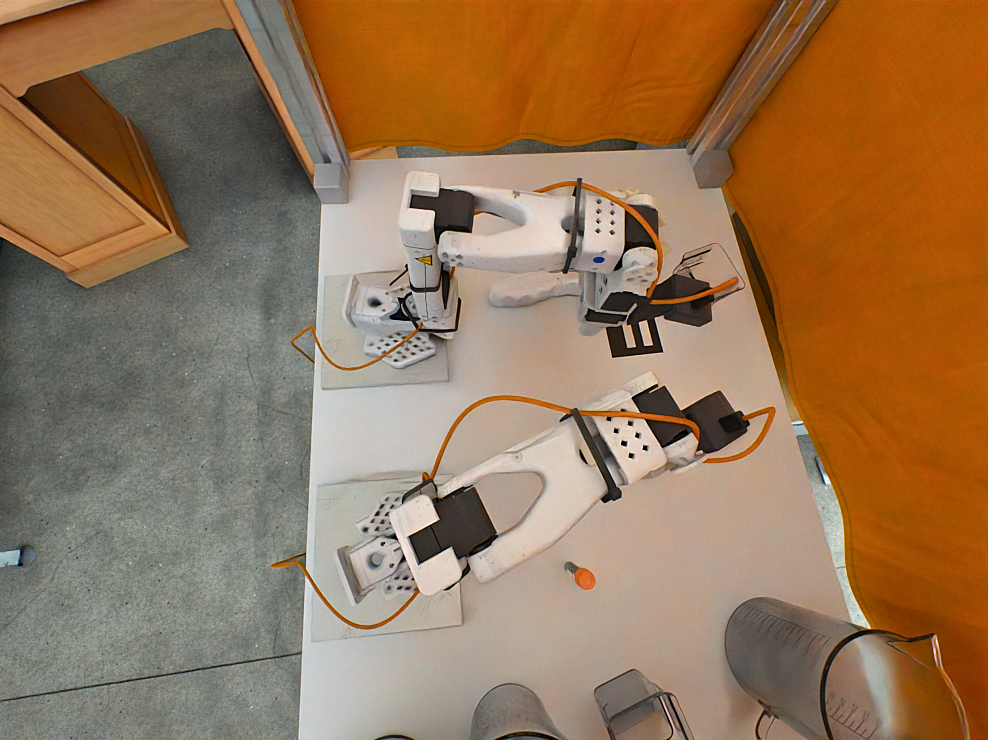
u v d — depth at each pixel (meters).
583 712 0.423
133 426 1.372
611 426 0.246
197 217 1.619
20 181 1.145
